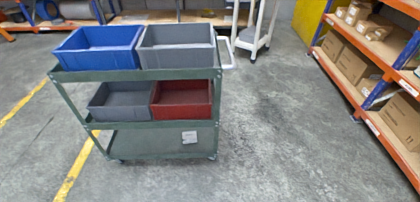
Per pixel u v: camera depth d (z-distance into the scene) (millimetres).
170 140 1490
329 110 1855
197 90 1386
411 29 1830
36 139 1657
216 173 1410
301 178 1372
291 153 1520
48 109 1927
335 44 2168
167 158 1505
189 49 861
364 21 1814
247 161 1476
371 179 1359
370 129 1681
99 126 1123
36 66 2528
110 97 1347
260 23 2106
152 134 1535
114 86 1356
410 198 1260
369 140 1598
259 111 1860
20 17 3258
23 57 2711
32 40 3115
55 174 1421
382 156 1489
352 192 1297
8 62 2619
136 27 1073
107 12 3566
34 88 2182
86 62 899
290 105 1913
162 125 1129
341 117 1788
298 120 1769
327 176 1380
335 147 1554
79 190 1332
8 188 1348
